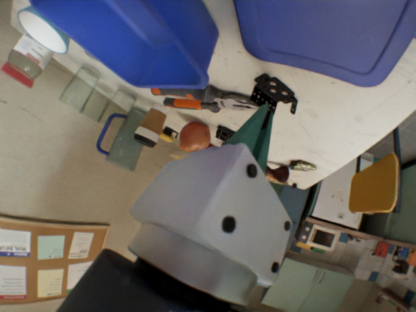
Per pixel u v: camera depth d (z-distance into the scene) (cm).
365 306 114.2
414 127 76.6
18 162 31.1
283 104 22.9
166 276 5.2
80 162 52.8
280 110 24.7
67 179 48.8
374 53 8.2
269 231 7.5
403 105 10.9
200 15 11.4
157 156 92.0
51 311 35.5
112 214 71.7
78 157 51.6
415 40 5.2
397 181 29.7
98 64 30.3
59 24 9.9
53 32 16.9
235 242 5.7
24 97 29.2
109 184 67.4
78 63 32.4
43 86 33.8
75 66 34.8
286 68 16.2
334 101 17.2
